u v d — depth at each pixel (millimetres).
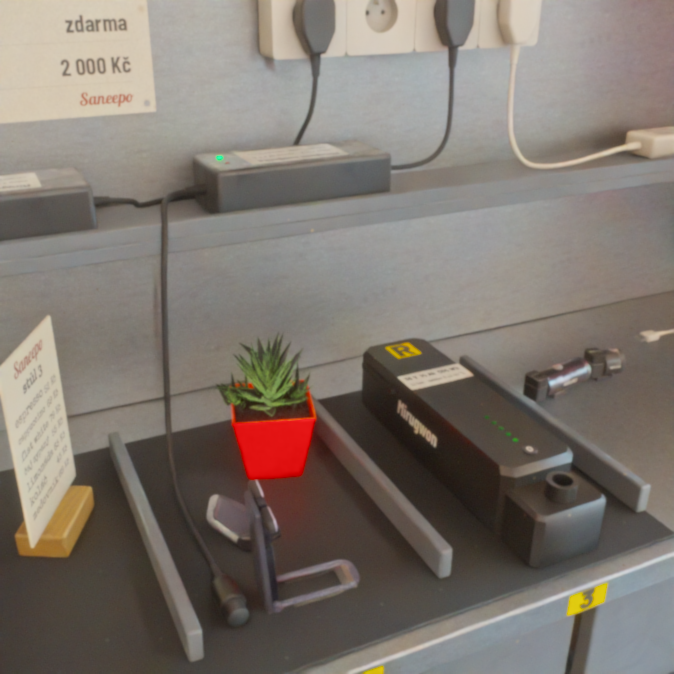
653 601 732
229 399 782
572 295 1161
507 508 685
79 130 795
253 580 662
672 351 1054
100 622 621
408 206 826
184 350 939
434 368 849
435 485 781
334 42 822
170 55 802
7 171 783
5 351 853
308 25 779
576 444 799
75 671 578
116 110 799
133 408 931
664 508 751
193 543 705
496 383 911
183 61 809
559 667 712
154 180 845
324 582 659
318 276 974
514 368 1014
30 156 786
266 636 607
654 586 723
